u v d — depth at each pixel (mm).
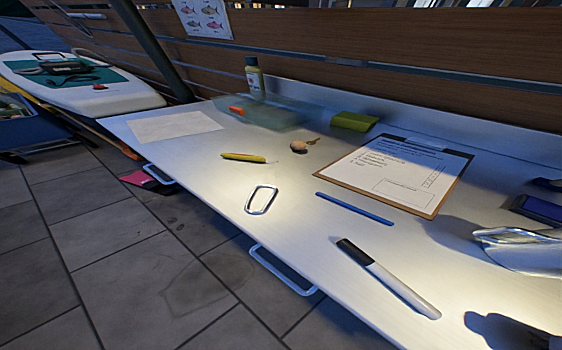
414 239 240
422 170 349
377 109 494
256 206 275
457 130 421
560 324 175
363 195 299
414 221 262
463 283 200
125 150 1478
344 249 217
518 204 279
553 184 317
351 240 236
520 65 306
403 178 329
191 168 341
